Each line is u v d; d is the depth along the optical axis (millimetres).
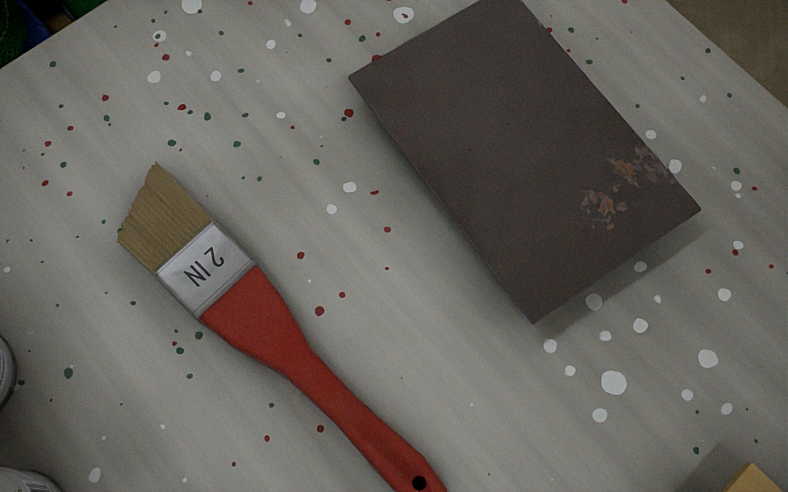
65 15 1163
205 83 552
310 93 549
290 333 473
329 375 466
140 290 502
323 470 465
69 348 489
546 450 468
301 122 541
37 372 484
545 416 475
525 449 468
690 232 514
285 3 574
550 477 463
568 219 490
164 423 474
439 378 483
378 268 506
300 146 535
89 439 471
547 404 477
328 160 532
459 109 515
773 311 496
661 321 494
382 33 565
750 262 507
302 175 528
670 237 513
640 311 496
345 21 569
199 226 495
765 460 466
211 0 575
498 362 486
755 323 494
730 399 478
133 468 465
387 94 519
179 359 487
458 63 527
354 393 480
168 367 485
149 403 478
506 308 497
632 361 486
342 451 468
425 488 445
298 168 530
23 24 1048
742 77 552
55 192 525
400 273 505
